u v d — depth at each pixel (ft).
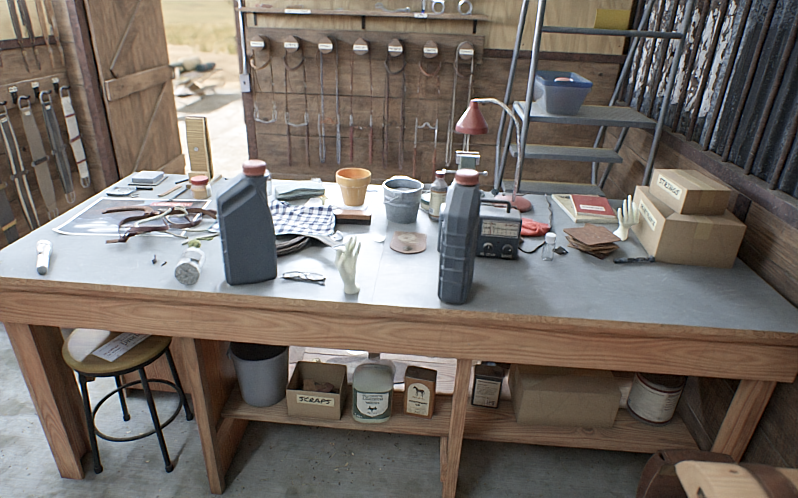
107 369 5.683
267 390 6.257
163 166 14.661
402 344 4.984
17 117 9.982
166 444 7.021
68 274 5.033
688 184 5.608
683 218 5.477
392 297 4.841
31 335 5.444
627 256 5.774
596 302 4.863
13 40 9.733
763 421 5.366
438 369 7.156
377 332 4.946
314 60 10.743
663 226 5.483
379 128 11.263
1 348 8.753
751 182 5.817
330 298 4.791
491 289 5.027
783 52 5.821
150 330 5.177
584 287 5.114
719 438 5.571
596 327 4.643
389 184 6.562
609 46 10.135
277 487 6.468
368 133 11.334
